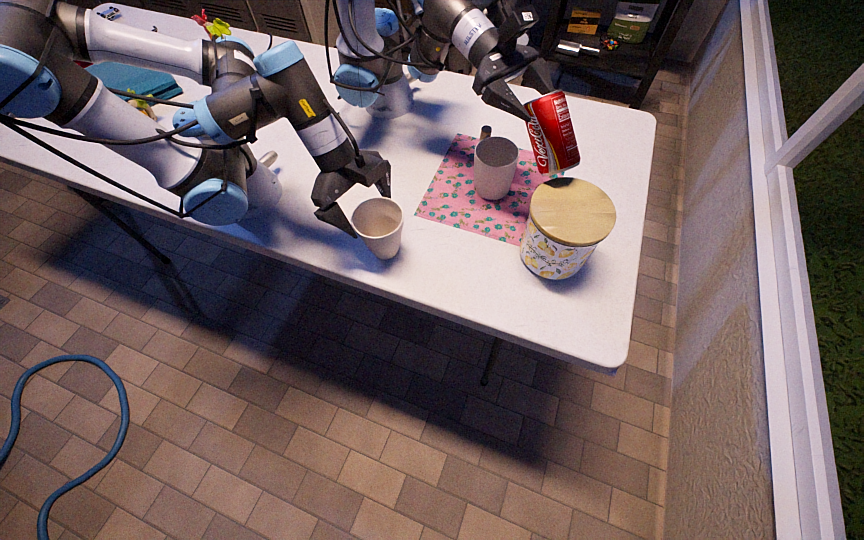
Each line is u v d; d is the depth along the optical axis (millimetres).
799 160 1103
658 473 1147
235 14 2339
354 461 1184
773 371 860
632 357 1336
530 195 781
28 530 1108
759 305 968
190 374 1342
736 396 945
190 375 1340
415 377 1317
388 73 790
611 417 1234
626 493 1122
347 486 1148
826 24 2464
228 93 481
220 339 1409
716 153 1511
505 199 777
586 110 922
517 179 805
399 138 885
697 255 1394
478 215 756
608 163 825
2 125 945
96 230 1699
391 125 910
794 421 791
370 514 1109
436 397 1280
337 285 1519
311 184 813
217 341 1405
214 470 1180
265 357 1368
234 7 2297
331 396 1290
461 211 763
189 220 770
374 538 1079
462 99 957
